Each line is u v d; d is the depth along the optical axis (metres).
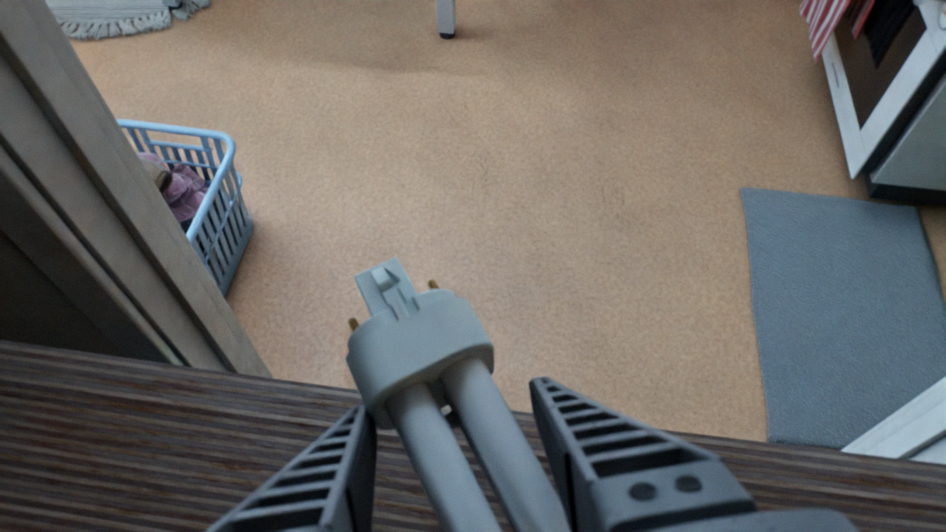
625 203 1.528
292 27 1.865
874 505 0.355
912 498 0.356
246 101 1.704
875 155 1.409
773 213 1.508
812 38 1.574
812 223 1.493
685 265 1.437
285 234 1.477
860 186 1.560
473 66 1.779
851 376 1.291
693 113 1.688
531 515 0.150
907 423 0.900
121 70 1.768
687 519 0.104
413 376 0.162
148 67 1.775
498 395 0.165
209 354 0.874
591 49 1.819
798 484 0.361
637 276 1.421
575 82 1.747
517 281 1.413
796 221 1.496
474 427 0.161
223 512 0.352
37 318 0.770
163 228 0.706
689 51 1.818
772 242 1.464
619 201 1.532
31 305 0.741
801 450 0.371
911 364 1.305
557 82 1.747
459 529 0.149
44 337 0.817
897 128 1.341
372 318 0.171
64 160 0.560
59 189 0.558
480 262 1.439
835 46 1.609
